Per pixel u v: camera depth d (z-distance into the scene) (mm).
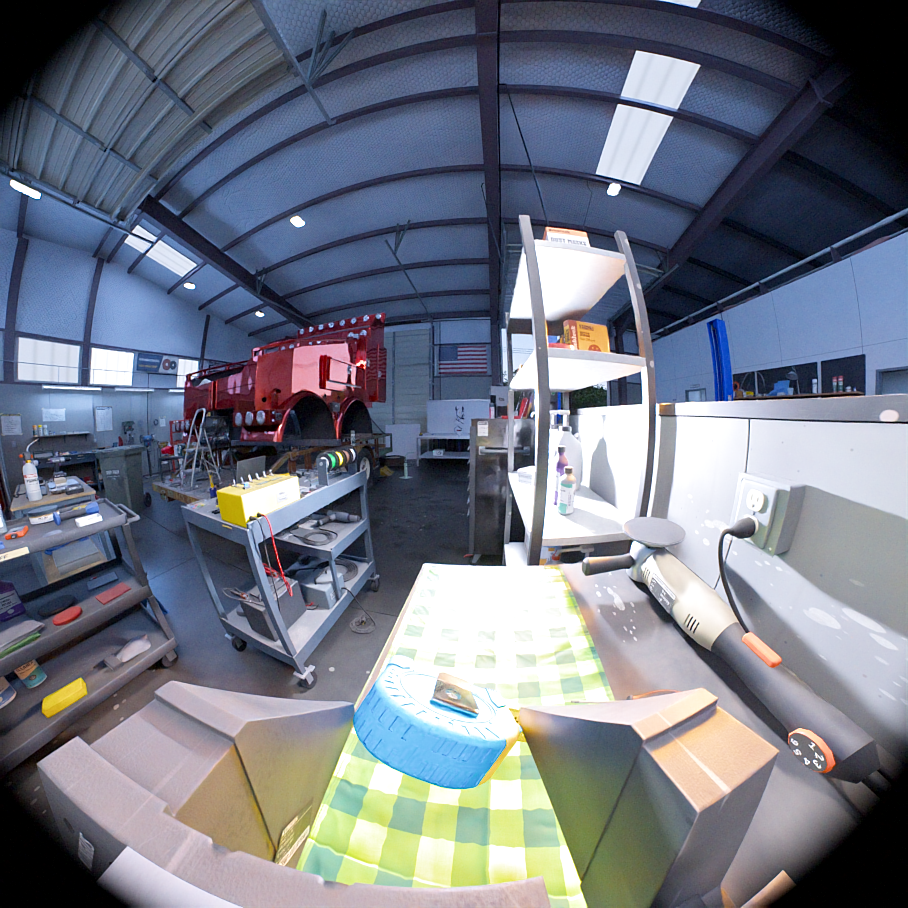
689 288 4442
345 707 72
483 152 2334
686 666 172
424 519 3241
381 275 6149
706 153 1189
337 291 6645
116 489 1713
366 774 108
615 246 4094
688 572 279
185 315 4886
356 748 136
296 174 2383
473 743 58
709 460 368
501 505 1998
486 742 59
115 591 451
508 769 117
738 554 246
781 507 152
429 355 8450
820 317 1098
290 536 1311
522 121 1713
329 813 67
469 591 471
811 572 108
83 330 1936
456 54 896
